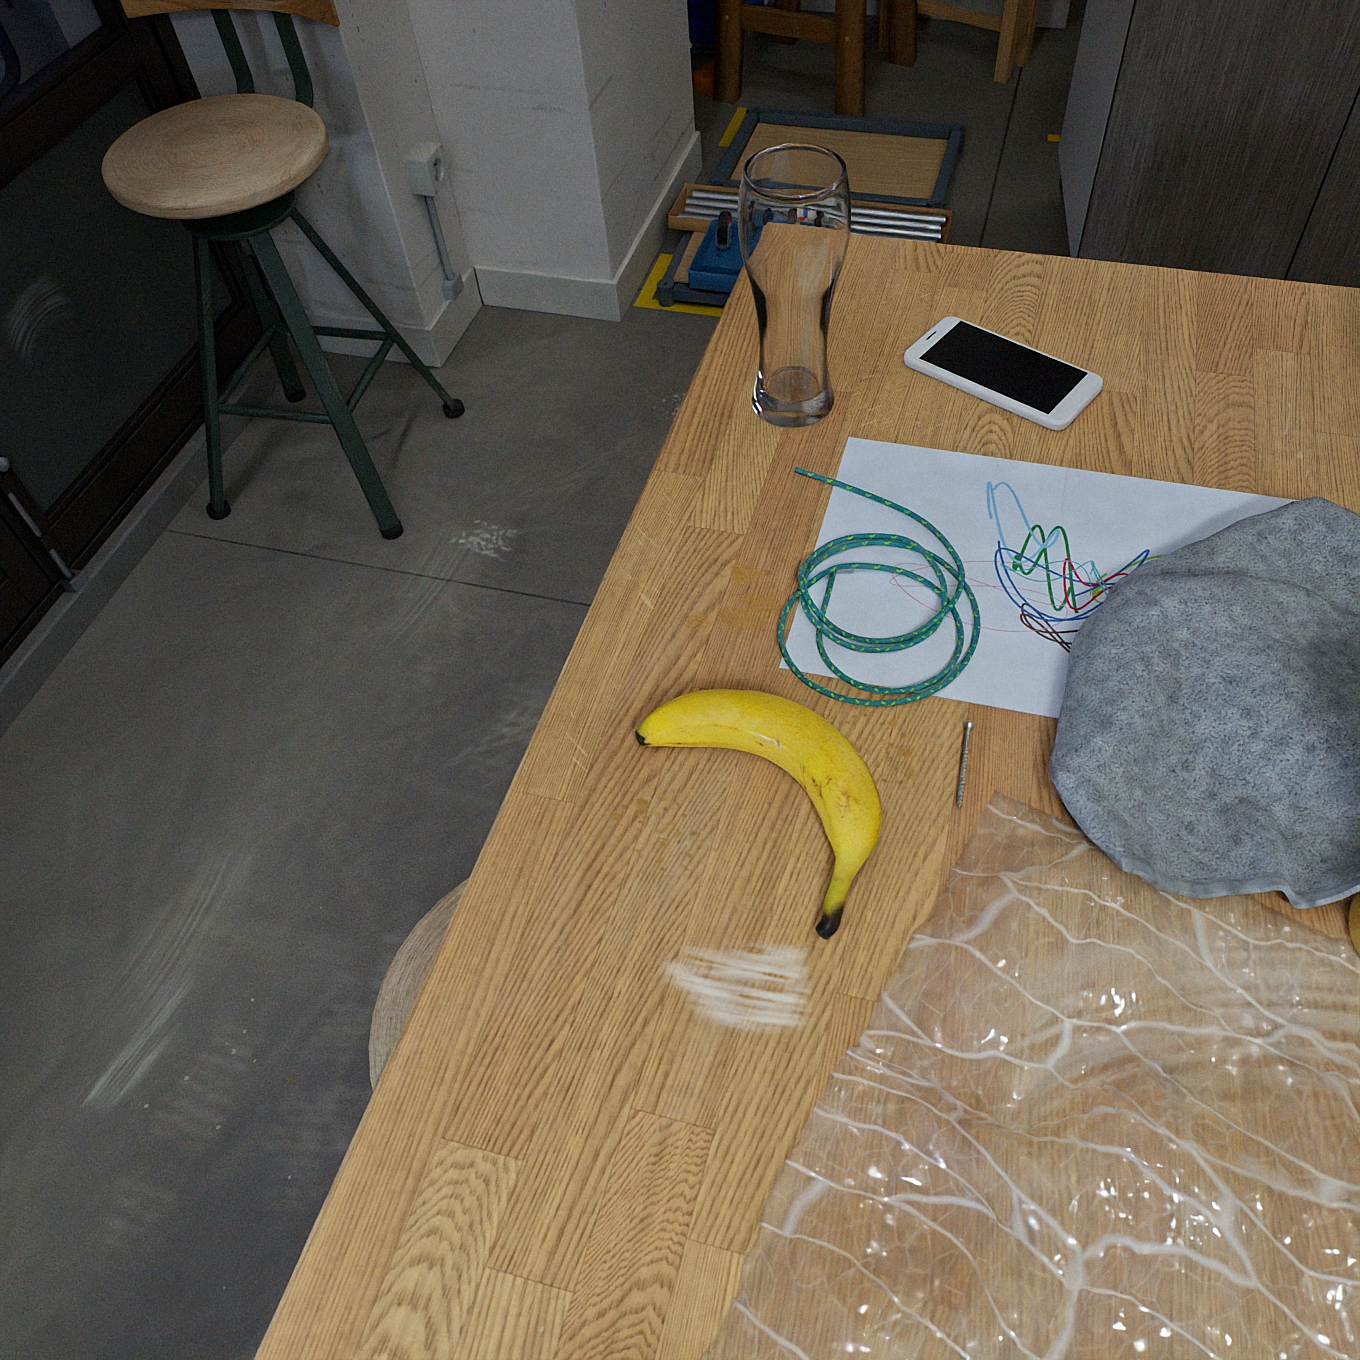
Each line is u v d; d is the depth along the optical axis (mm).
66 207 1743
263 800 1658
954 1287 523
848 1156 558
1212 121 1929
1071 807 646
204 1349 1228
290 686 1787
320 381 1815
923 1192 549
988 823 672
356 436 1880
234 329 2141
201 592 1920
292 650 1833
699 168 2684
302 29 1798
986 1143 562
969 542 812
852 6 2599
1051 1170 512
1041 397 893
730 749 712
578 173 2115
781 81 2964
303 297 2237
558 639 1824
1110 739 660
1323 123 1911
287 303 1744
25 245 1684
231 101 1715
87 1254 1291
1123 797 651
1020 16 2802
